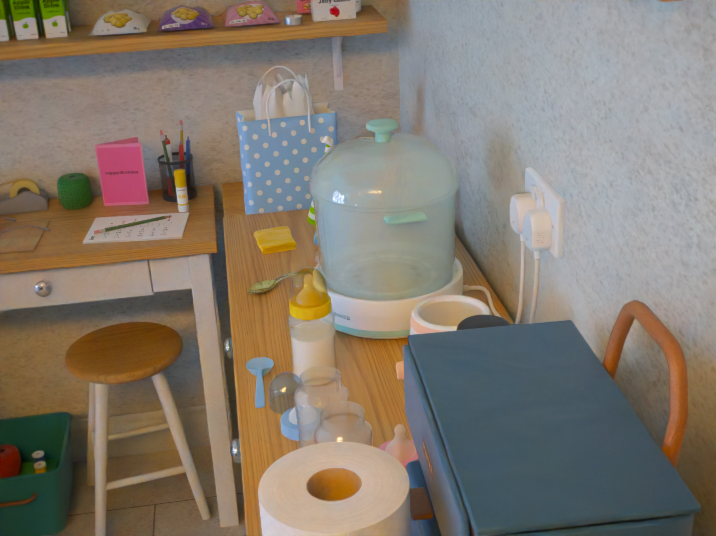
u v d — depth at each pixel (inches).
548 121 54.12
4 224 89.73
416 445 37.96
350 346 60.36
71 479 102.40
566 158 51.85
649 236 42.52
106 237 85.72
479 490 30.55
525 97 57.76
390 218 56.63
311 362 55.61
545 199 54.82
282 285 68.85
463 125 73.30
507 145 62.41
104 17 86.15
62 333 102.50
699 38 36.46
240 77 95.06
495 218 67.00
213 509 99.08
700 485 40.13
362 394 55.23
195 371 106.39
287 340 61.44
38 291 83.70
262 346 60.88
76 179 92.09
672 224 40.19
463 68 71.60
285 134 82.23
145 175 97.38
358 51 95.74
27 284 84.64
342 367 58.07
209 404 91.07
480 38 66.23
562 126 51.98
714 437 38.47
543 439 32.88
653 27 40.14
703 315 38.32
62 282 85.03
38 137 94.49
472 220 73.47
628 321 36.15
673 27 38.42
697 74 36.87
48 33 85.69
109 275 85.40
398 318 59.43
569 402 34.86
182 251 84.16
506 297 66.25
